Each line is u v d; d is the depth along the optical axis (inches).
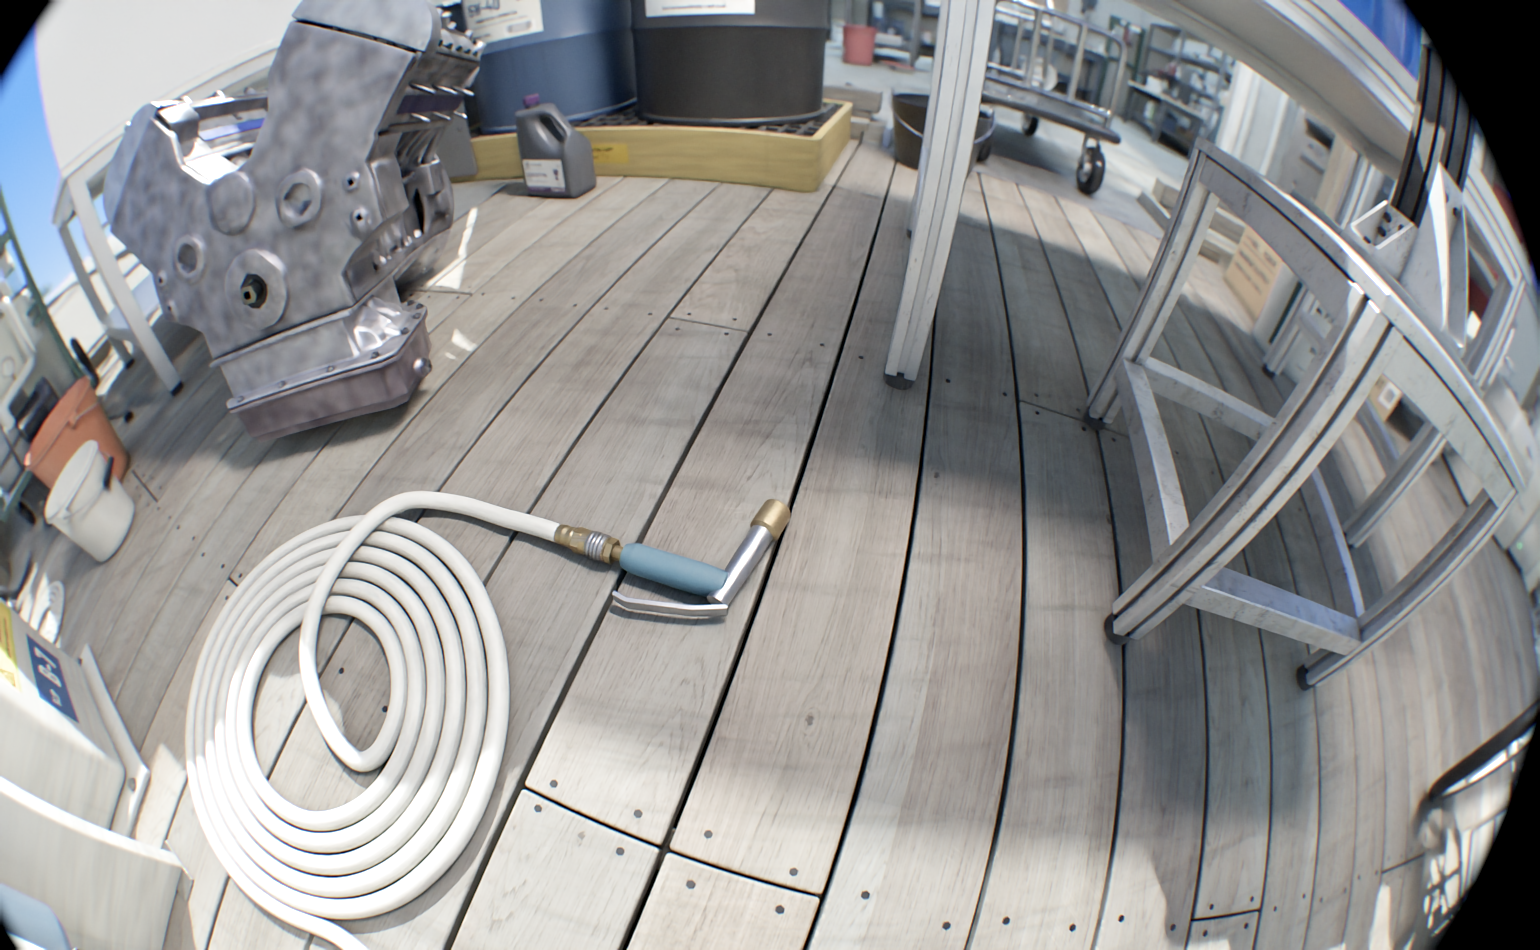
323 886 12.19
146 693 15.95
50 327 19.88
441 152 53.67
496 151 52.80
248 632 18.54
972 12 13.19
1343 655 12.79
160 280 16.95
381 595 20.19
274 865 12.19
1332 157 25.47
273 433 25.18
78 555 21.10
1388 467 15.98
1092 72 188.17
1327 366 7.68
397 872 13.30
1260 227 10.39
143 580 20.43
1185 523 16.43
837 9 219.54
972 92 15.72
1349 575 13.89
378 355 23.96
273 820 13.40
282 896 11.41
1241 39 14.06
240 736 15.25
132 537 22.54
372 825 14.17
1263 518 11.30
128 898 6.68
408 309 29.34
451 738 16.69
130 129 10.17
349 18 13.18
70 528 16.79
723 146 46.51
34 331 18.54
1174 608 16.00
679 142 47.36
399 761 15.91
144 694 15.87
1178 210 16.64
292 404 24.14
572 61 46.28
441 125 28.20
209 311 19.66
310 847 13.13
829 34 233.52
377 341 24.72
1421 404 5.13
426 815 14.99
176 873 10.28
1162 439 19.35
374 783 15.23
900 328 26.01
